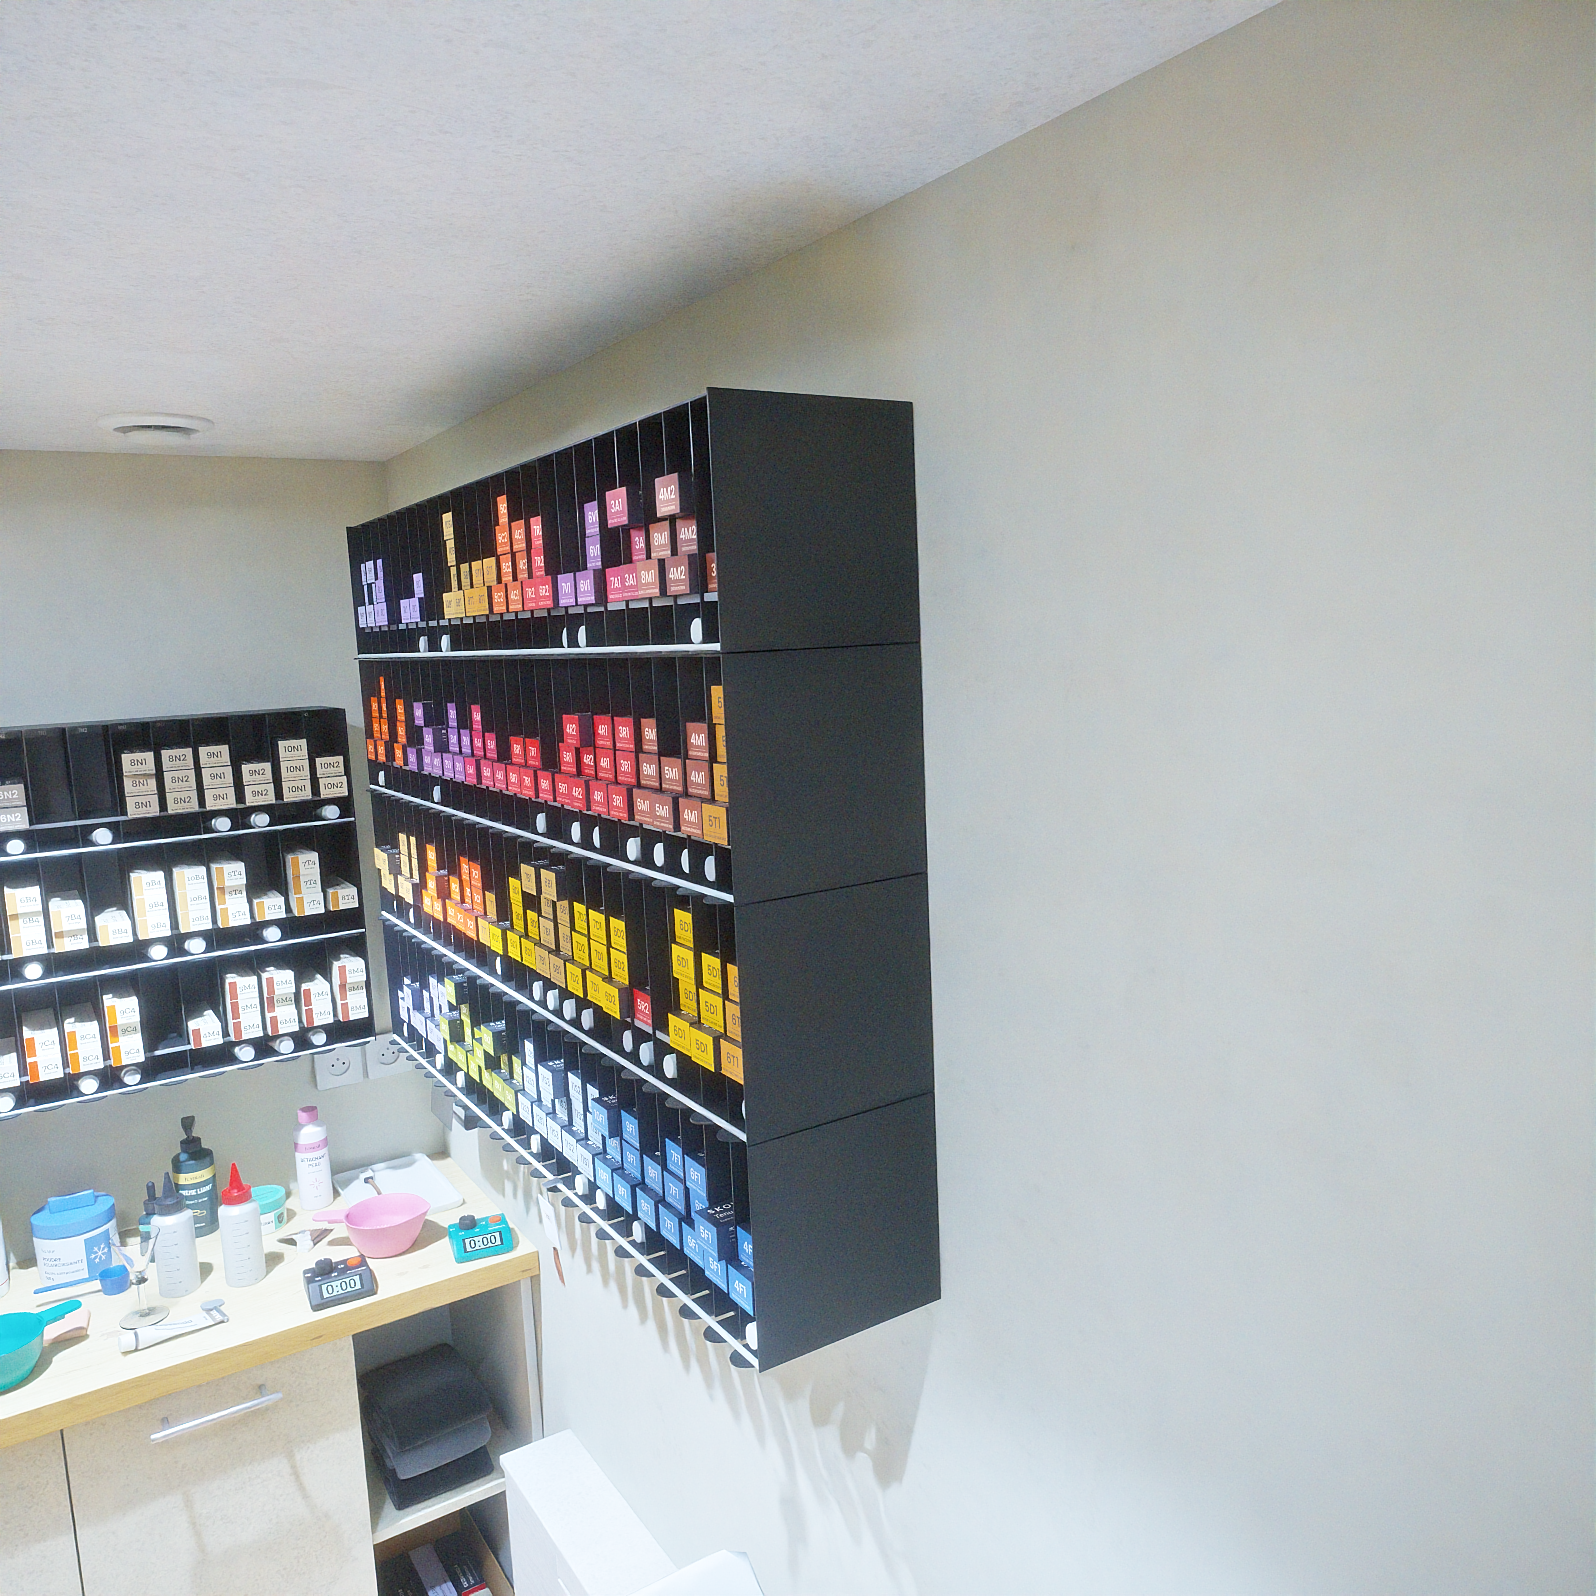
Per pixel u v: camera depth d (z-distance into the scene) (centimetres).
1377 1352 73.9
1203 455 77.2
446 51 71.0
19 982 189.4
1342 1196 74.7
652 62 73.5
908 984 104.9
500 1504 230.6
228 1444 181.0
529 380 161.4
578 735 116.6
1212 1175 82.9
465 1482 205.7
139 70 71.6
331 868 226.8
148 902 195.1
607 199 96.1
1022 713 93.3
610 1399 182.2
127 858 209.0
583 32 69.5
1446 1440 70.8
